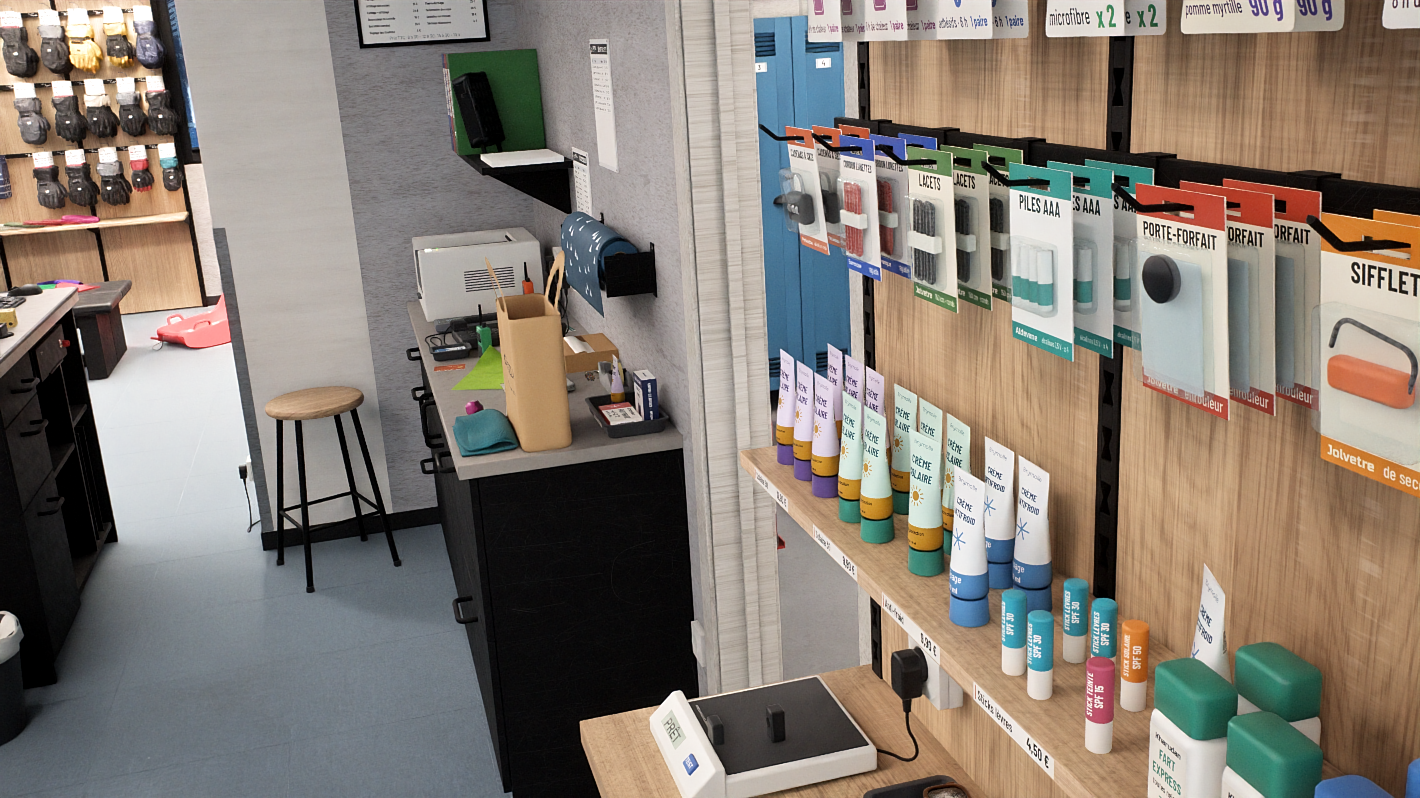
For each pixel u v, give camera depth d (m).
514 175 3.808
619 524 2.854
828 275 5.878
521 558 2.809
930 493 1.176
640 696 2.977
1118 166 0.927
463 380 3.396
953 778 1.470
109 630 4.135
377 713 3.516
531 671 2.884
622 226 3.181
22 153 8.772
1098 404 1.098
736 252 2.539
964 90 1.263
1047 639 0.961
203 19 4.230
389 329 4.648
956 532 1.090
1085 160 0.967
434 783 3.168
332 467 4.715
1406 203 0.714
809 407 1.440
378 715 3.505
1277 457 0.892
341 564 4.547
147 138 9.003
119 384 7.276
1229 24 0.747
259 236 4.445
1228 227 0.774
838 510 1.375
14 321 3.990
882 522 1.277
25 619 3.724
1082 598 1.010
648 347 3.069
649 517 2.870
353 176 4.482
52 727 3.555
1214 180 0.866
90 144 8.914
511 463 2.745
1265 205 0.739
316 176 4.448
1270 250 0.743
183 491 5.415
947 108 1.303
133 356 7.946
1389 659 0.817
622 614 2.912
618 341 3.427
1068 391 1.146
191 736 3.460
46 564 3.822
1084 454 1.134
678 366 2.794
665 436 2.833
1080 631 1.018
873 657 1.711
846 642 3.755
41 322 4.058
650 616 2.933
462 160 4.571
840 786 1.467
